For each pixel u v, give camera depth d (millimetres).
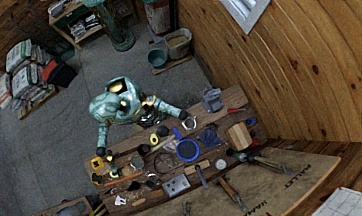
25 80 1505
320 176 421
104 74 2173
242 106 1239
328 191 345
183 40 1906
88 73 2169
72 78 2121
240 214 512
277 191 518
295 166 599
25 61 1575
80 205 1083
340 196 289
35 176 1845
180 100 2146
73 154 1961
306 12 444
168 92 2158
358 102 380
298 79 681
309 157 582
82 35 1989
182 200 906
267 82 961
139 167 1027
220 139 1191
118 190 1096
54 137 1984
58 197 1821
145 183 1019
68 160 1940
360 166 315
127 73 2185
